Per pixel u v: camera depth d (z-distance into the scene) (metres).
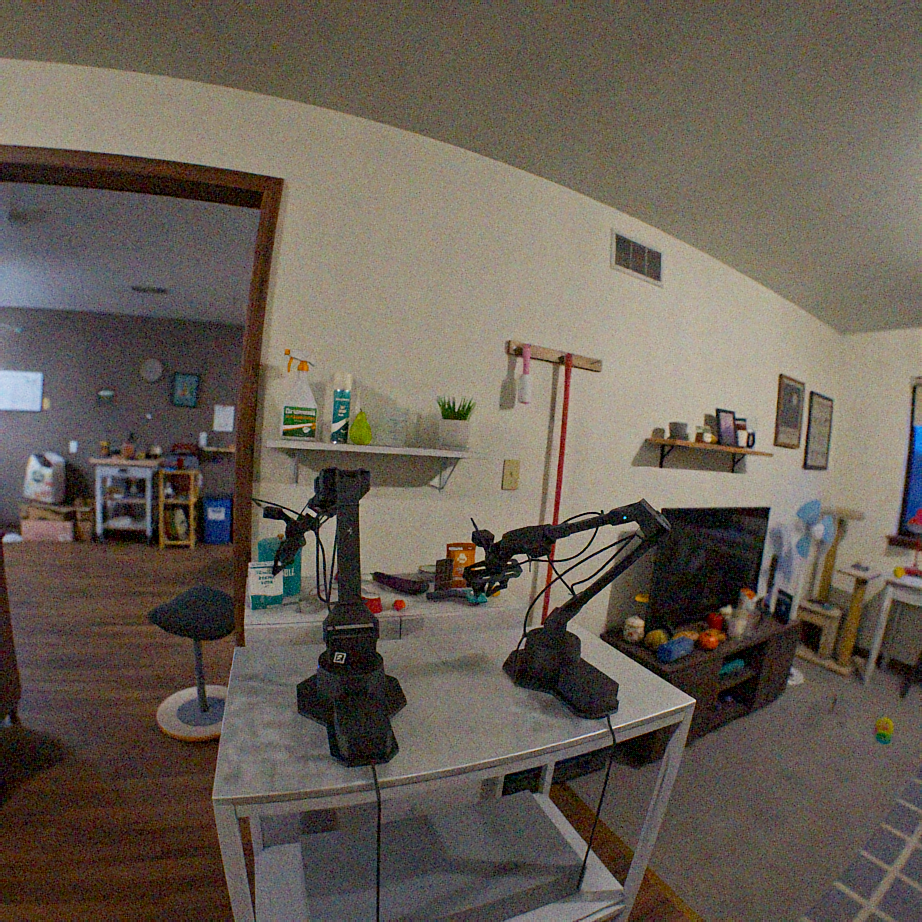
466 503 1.658
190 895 0.940
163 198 1.840
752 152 1.243
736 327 2.263
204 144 1.140
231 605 1.761
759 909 0.972
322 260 1.348
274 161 1.238
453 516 1.641
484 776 0.664
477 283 1.583
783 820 1.321
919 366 2.394
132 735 1.541
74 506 4.024
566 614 0.916
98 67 0.957
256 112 1.188
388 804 1.205
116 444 4.292
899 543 2.492
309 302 1.348
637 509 0.837
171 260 2.695
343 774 0.596
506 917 0.841
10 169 0.932
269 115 1.206
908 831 1.138
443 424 1.469
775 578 2.735
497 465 1.696
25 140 0.910
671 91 1.057
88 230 2.111
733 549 2.134
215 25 0.883
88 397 4.110
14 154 0.895
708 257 2.117
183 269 2.887
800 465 2.729
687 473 2.176
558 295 1.735
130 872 0.954
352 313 1.410
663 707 0.827
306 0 0.834
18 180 0.996
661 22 0.825
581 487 1.880
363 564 1.516
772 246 1.865
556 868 0.912
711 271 2.134
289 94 1.196
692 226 1.849
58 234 2.115
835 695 2.189
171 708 1.743
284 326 1.325
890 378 2.582
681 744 0.854
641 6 0.791
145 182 1.121
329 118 1.287
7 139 0.886
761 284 2.341
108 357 4.157
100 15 0.776
